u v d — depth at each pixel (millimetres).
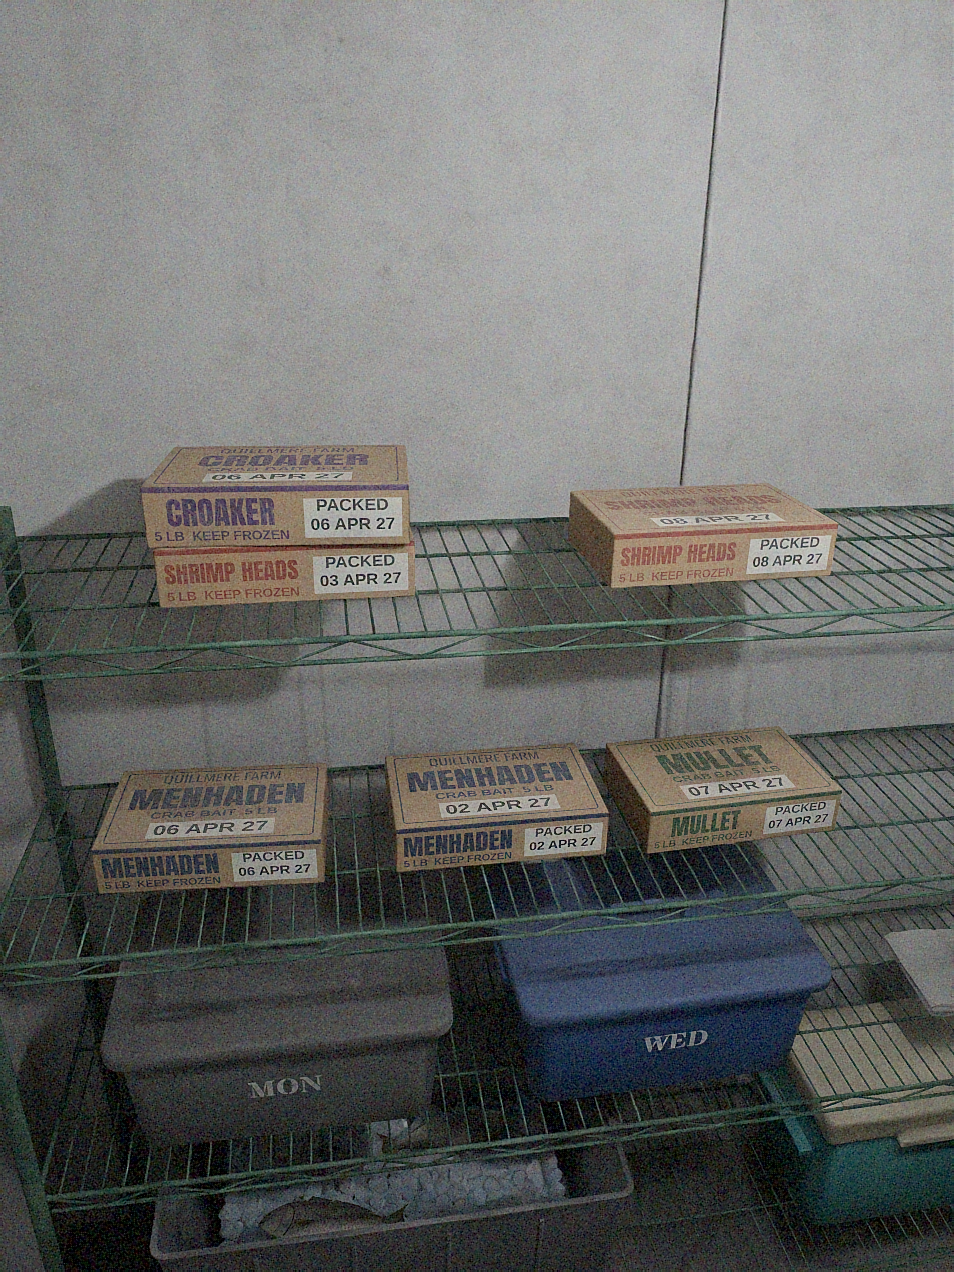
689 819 1349
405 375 1354
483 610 1514
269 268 1273
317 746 1563
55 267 1232
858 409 1479
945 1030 1793
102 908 1621
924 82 1306
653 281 1356
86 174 1197
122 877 1256
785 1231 1914
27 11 1121
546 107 1248
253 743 1543
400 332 1331
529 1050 1430
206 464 1144
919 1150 1669
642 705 1628
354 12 1173
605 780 1512
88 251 1231
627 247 1333
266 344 1310
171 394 1316
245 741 1540
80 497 1351
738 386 1435
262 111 1200
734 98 1278
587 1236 1502
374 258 1288
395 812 1321
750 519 1210
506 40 1210
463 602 1504
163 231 1236
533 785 1387
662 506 1257
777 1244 1889
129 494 1360
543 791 1373
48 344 1267
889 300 1419
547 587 1200
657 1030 1416
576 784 1390
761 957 1450
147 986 1380
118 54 1152
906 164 1346
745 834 1381
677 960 1443
